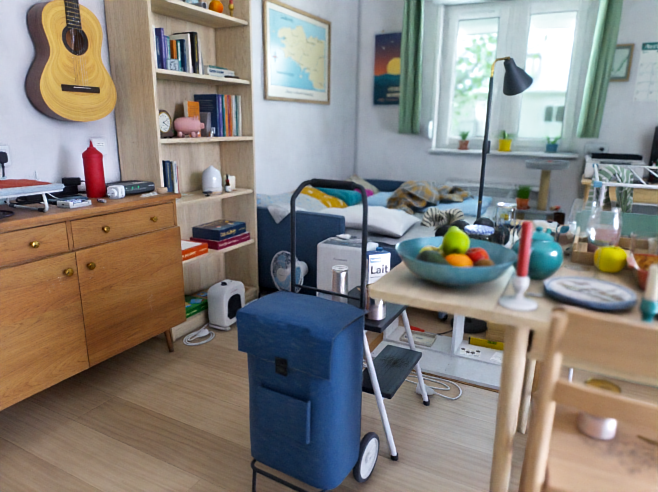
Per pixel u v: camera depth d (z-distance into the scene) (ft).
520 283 3.404
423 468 5.303
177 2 7.432
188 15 8.224
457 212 10.702
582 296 3.533
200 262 9.858
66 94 6.621
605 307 3.306
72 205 5.942
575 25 12.673
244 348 4.527
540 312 3.354
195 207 9.523
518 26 13.275
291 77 12.040
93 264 6.051
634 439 3.483
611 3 11.238
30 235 5.453
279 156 12.063
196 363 7.532
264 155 11.494
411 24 13.444
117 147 7.865
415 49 13.796
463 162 14.422
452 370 7.293
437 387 6.939
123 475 5.137
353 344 4.372
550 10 12.803
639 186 5.669
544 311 3.373
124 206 6.423
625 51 11.949
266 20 10.780
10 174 6.449
